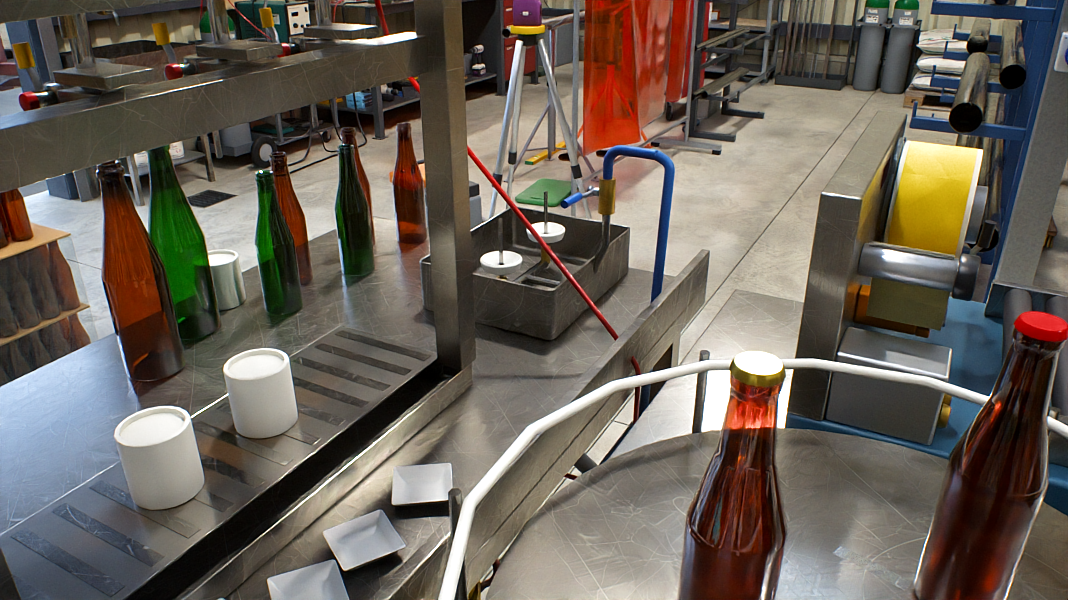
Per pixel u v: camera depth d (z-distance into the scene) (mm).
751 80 5896
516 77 3220
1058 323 468
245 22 5142
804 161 5100
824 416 877
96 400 1050
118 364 1135
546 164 5052
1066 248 3763
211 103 646
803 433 759
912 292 859
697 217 4159
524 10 3153
